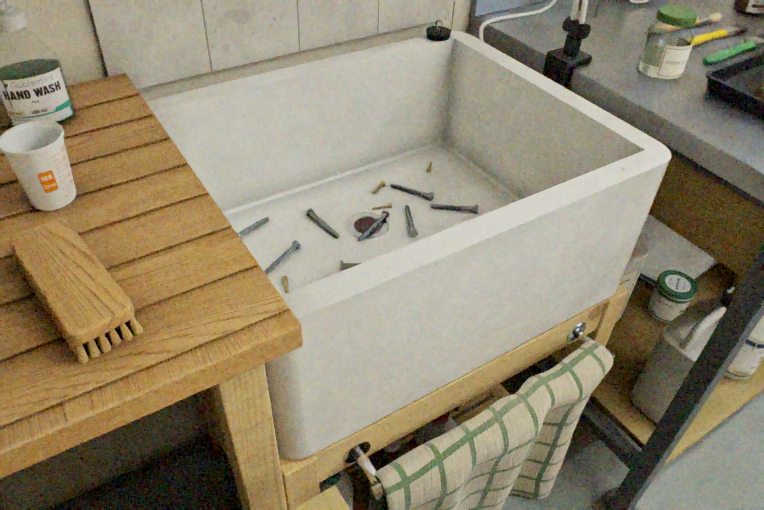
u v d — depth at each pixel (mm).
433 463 753
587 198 722
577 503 1367
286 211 1019
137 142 714
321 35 994
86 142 712
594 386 870
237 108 909
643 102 898
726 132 840
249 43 935
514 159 1032
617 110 932
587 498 1376
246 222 995
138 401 463
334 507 572
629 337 1455
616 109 933
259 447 609
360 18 1014
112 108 773
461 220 1013
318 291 588
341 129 1040
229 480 1389
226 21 894
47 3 760
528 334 856
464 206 1027
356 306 601
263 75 928
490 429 791
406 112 1098
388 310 634
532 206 698
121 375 466
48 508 1317
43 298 486
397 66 1025
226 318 512
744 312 892
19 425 434
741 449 1475
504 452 808
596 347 894
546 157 965
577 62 978
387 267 616
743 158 791
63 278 492
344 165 1092
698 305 1217
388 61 1009
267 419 588
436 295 667
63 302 472
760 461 1450
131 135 725
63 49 802
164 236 589
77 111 766
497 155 1067
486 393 1340
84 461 1292
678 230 1004
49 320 505
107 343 479
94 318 460
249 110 922
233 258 568
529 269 746
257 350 504
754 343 1283
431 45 1038
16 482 1219
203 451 1441
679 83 952
